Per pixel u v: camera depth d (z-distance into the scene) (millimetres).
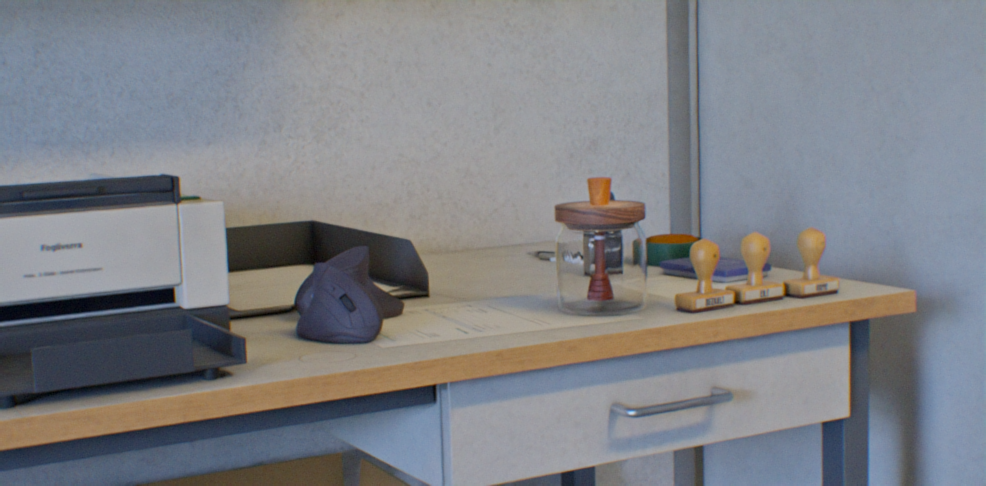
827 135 2102
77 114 1915
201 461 2045
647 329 1527
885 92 1991
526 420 1498
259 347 1492
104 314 1466
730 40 2282
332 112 2088
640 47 2334
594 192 1617
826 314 1645
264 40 2029
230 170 2023
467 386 1461
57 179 1910
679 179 2382
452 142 2187
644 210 1614
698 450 3991
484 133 2212
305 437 2118
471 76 2191
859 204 2056
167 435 1335
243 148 2029
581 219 1587
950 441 1942
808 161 2144
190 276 1486
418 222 2173
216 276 1499
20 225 1399
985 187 1849
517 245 2228
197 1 1977
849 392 1731
